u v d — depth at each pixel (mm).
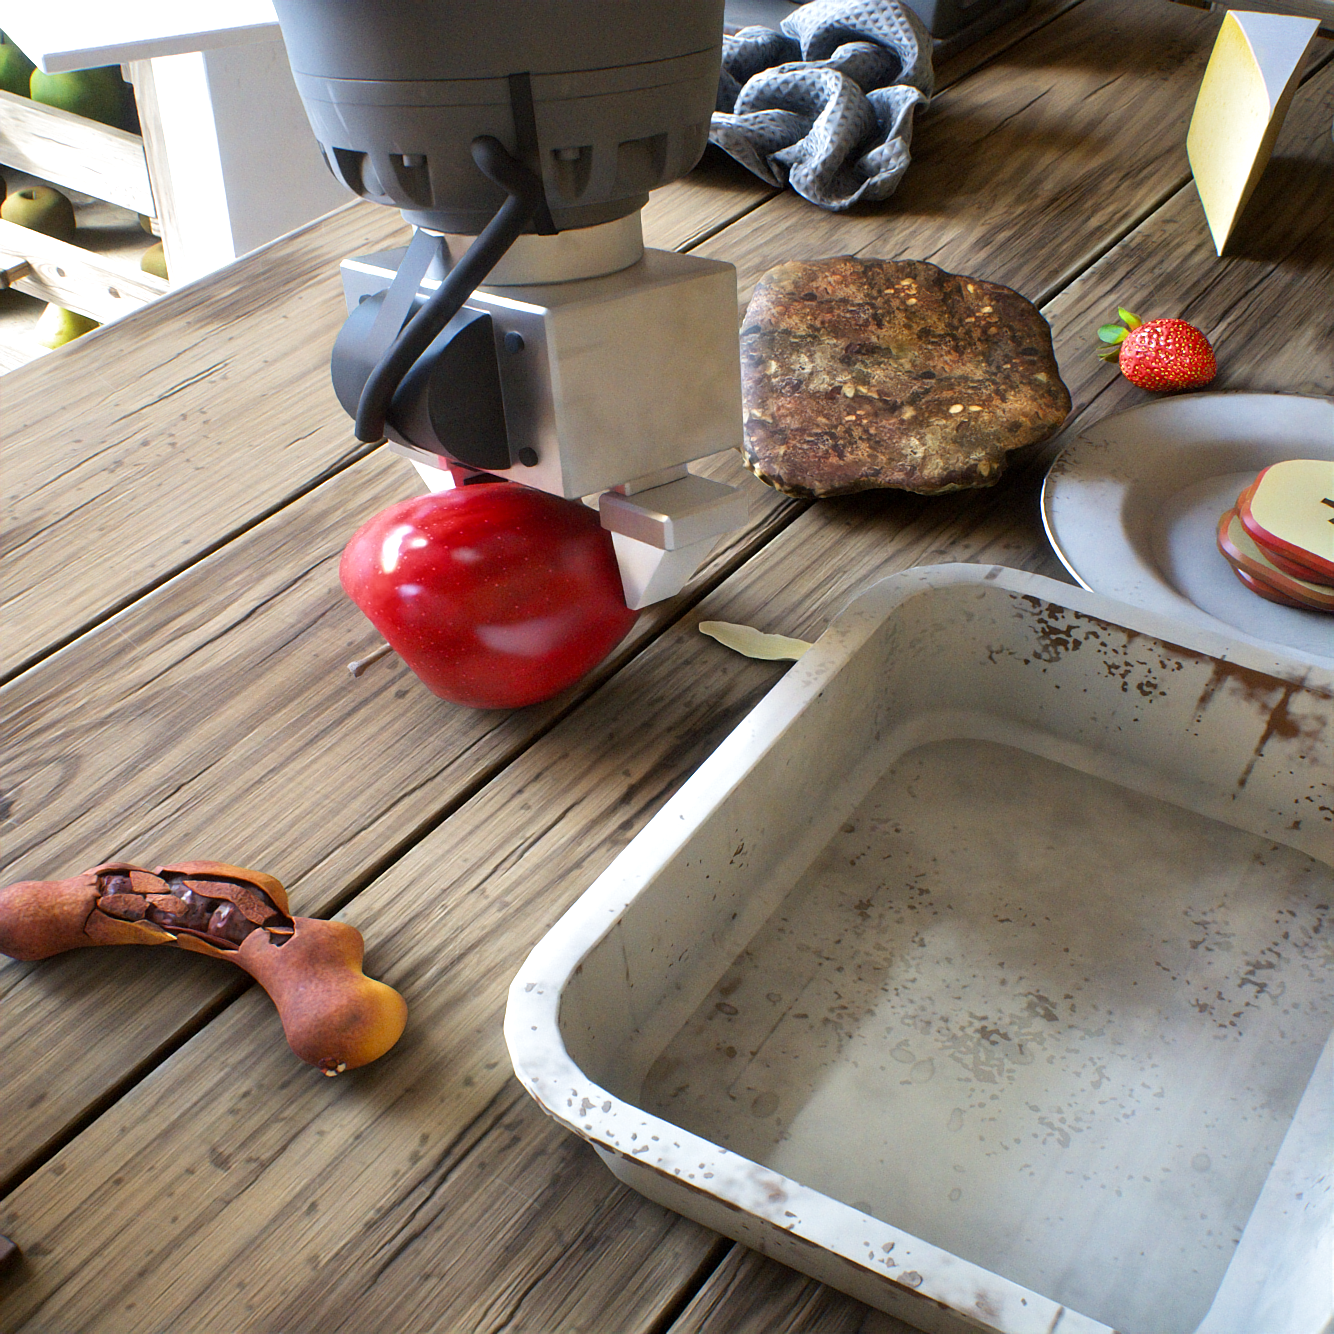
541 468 454
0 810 486
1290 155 852
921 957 458
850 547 597
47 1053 426
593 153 412
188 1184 402
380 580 475
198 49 898
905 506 617
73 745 506
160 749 507
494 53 391
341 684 531
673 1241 397
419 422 448
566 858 484
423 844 485
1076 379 686
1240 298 742
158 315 688
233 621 551
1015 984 452
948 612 502
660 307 445
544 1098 360
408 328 431
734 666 548
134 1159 406
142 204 1580
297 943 429
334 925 438
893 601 488
